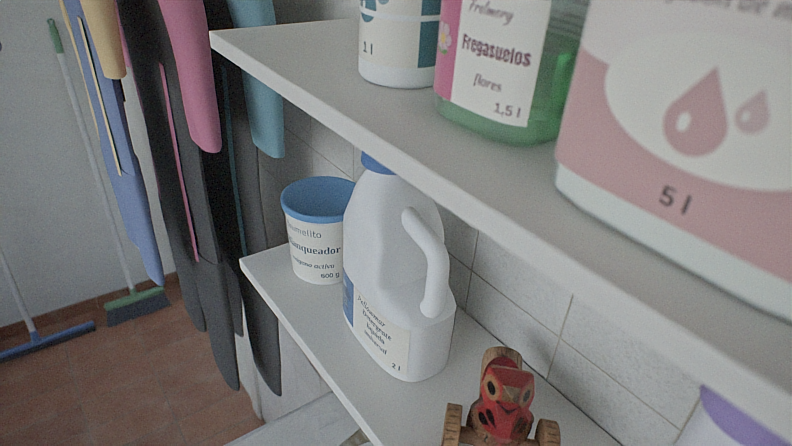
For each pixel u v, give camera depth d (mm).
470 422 541
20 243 2185
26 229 2174
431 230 557
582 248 285
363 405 600
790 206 221
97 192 2272
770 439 299
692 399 491
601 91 280
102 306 2526
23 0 1821
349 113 432
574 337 590
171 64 758
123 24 932
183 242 1037
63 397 2093
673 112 250
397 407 601
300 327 699
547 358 636
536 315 630
